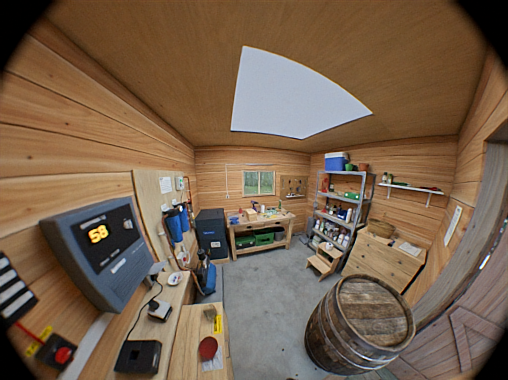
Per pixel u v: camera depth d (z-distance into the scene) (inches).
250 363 19.23
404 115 15.53
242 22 6.11
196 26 5.70
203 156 73.19
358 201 46.01
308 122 39.18
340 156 56.48
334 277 54.10
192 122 35.45
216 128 44.37
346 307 16.47
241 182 85.93
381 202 42.83
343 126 34.92
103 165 10.75
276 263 73.17
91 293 4.76
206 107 27.29
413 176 26.38
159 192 29.06
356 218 47.14
